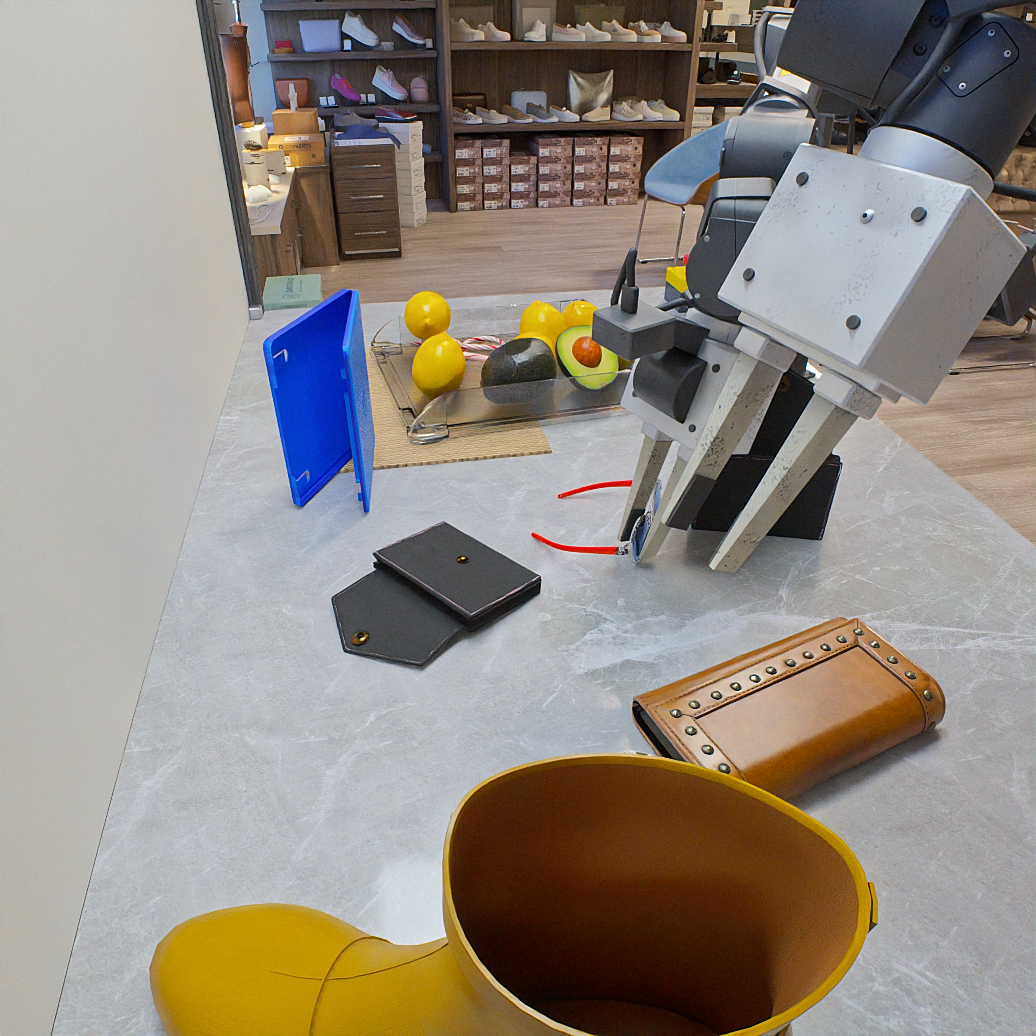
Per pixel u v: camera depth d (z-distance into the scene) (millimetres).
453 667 556
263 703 526
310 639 579
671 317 514
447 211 5212
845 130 3457
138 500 573
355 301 698
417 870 424
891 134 311
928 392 338
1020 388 2839
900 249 298
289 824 447
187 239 807
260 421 881
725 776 233
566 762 245
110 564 503
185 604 612
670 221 5004
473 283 3842
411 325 957
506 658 564
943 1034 349
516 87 5244
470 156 5030
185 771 477
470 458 804
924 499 748
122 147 606
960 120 296
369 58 4776
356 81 5024
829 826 446
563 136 5154
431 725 511
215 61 986
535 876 263
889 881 416
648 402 586
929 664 558
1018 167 3531
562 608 611
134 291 610
